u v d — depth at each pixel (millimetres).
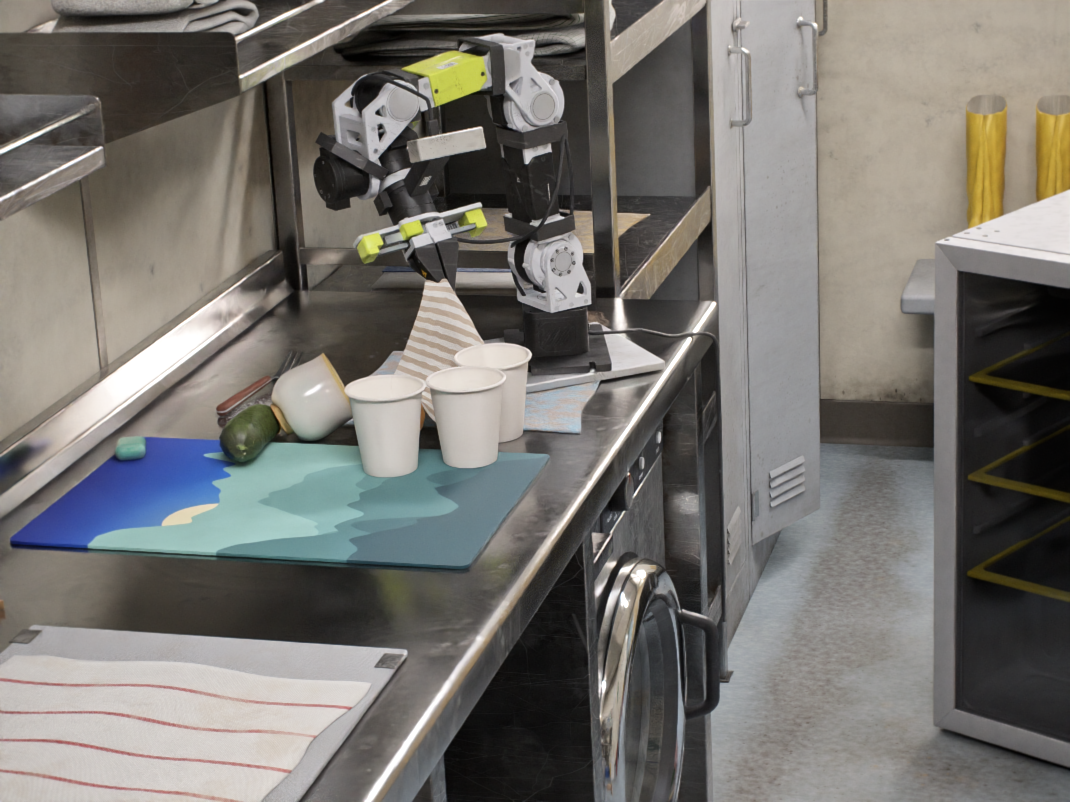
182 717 2099
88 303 2898
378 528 2527
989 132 5013
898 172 5261
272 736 2051
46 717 2112
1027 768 3928
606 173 3317
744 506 4546
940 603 3982
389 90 2792
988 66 5139
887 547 4869
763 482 4634
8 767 2021
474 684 2218
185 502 2631
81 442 2828
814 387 4718
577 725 2790
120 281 2982
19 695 2159
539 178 2946
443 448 2700
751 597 4659
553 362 2994
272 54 2653
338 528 2532
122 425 2911
